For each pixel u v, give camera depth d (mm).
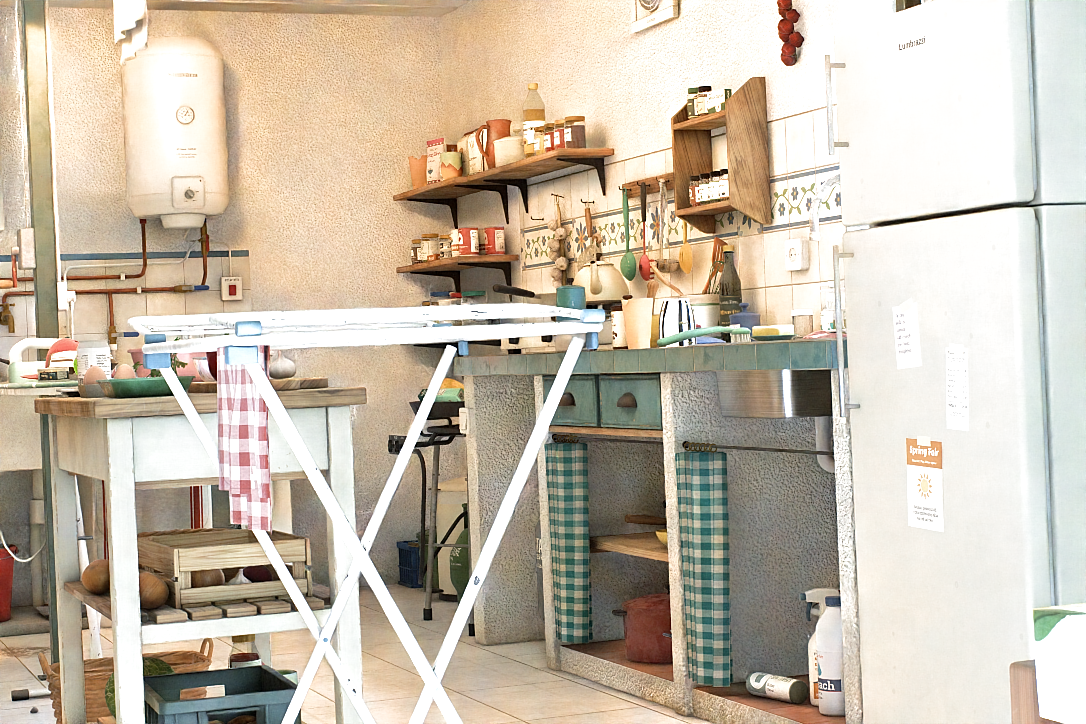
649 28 6248
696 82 5958
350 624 3686
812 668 4512
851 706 4083
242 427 2869
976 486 3580
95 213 7574
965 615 3631
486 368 5953
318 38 7912
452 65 8002
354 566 3083
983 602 3575
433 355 8083
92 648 5096
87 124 7567
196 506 4392
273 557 3054
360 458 7962
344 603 3076
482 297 7789
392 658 5993
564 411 5471
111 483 3522
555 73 6987
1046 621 1042
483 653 6013
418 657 2546
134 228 7630
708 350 4558
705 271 5928
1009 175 3447
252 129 7808
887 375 3846
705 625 4709
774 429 4933
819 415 4531
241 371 2871
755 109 5511
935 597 3722
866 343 3913
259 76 7821
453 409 6456
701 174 5715
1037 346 3457
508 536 6201
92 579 3900
